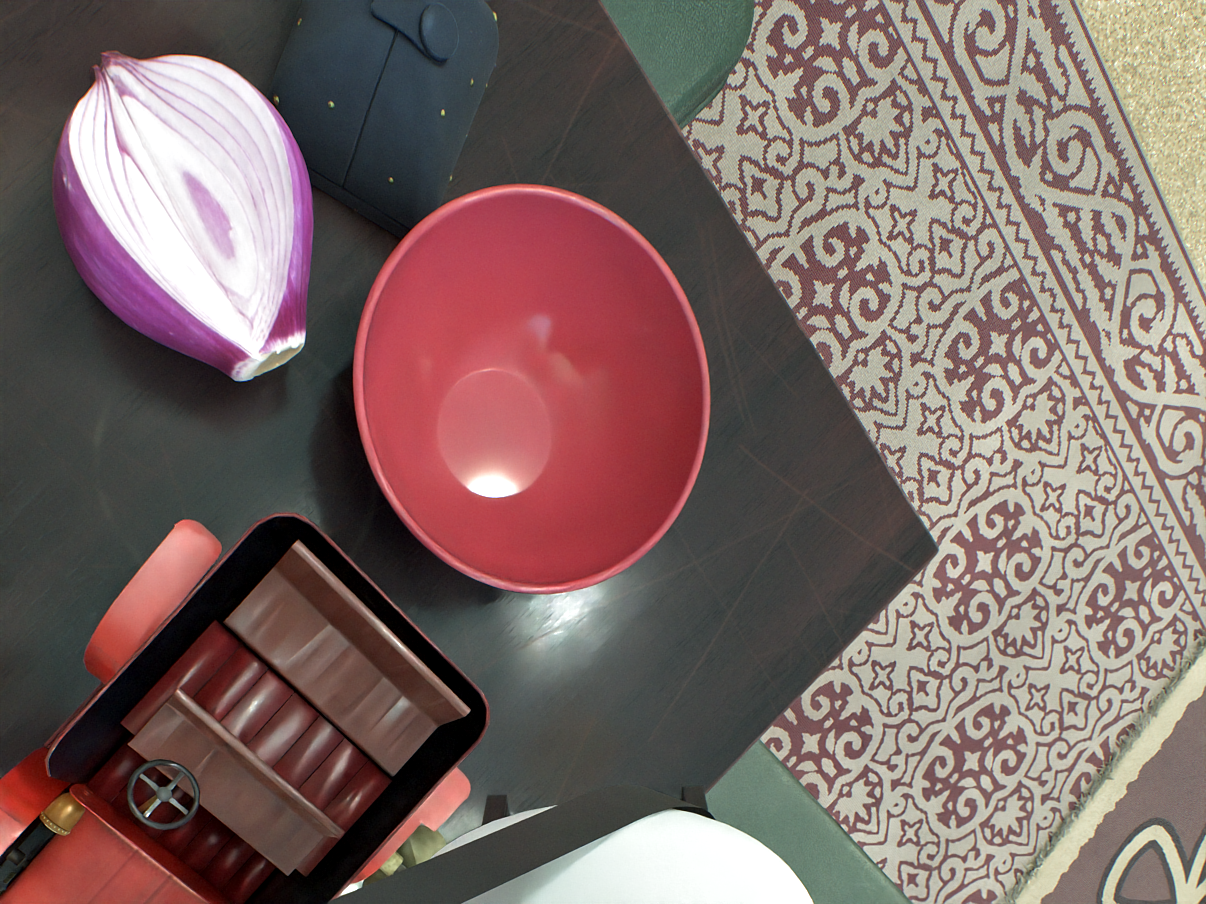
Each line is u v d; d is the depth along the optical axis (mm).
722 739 369
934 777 1137
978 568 1098
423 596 325
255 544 235
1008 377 1061
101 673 252
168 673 236
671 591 351
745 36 504
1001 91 993
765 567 361
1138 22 1031
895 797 1126
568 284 288
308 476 306
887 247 989
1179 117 1069
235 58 278
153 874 259
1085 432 1106
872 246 984
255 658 241
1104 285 1075
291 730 247
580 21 304
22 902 253
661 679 357
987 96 989
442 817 274
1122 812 1229
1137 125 1055
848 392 1007
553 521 313
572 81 307
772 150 933
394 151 266
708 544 352
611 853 133
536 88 304
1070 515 1122
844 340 995
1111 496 1135
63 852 254
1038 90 1005
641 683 355
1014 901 1201
